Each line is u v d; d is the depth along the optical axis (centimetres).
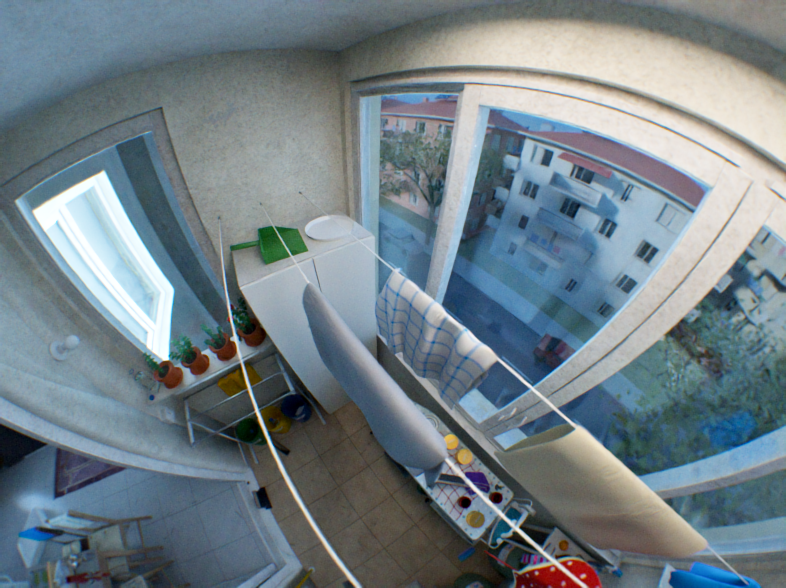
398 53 47.8
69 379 32.4
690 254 19.8
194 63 38.1
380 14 34.6
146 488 94.1
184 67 36.8
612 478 20.6
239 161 71.0
